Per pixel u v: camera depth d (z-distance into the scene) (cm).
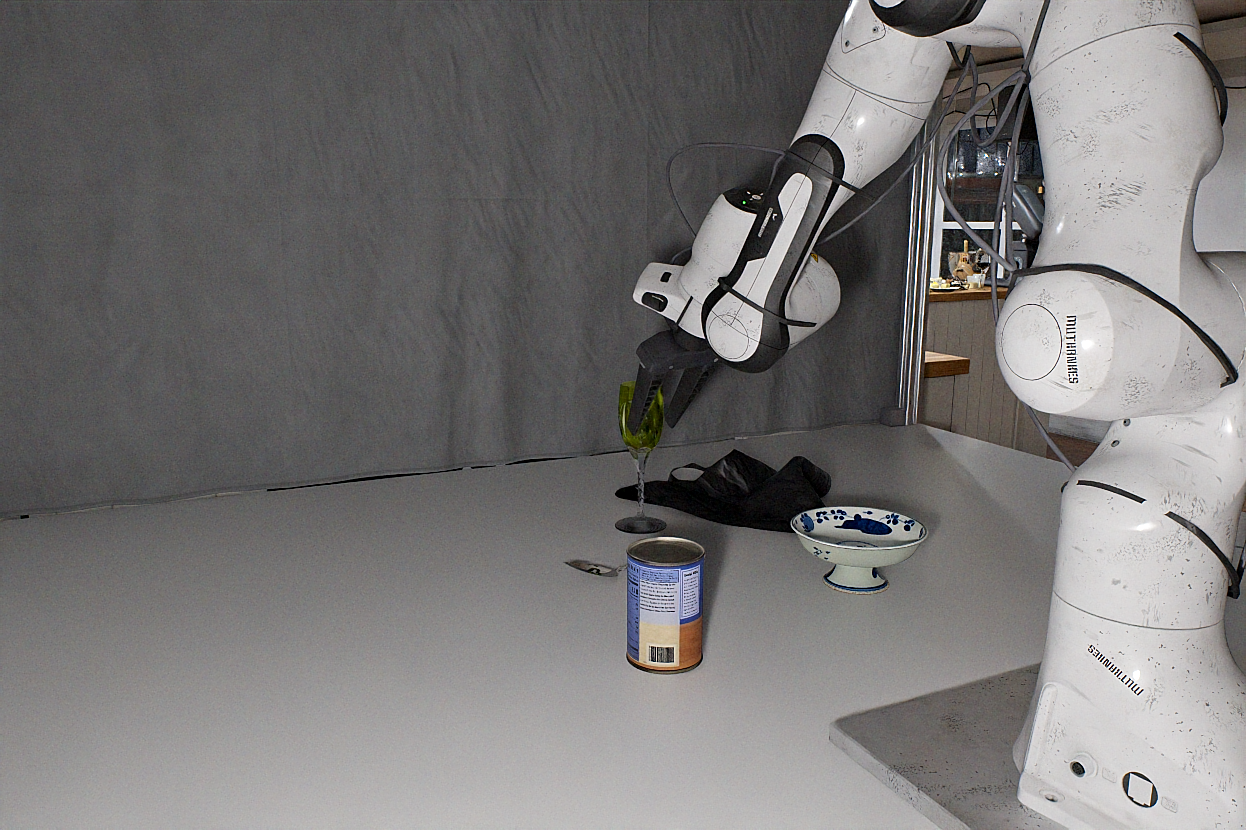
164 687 88.1
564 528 133.7
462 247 159.1
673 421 130.0
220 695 86.7
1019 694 83.4
